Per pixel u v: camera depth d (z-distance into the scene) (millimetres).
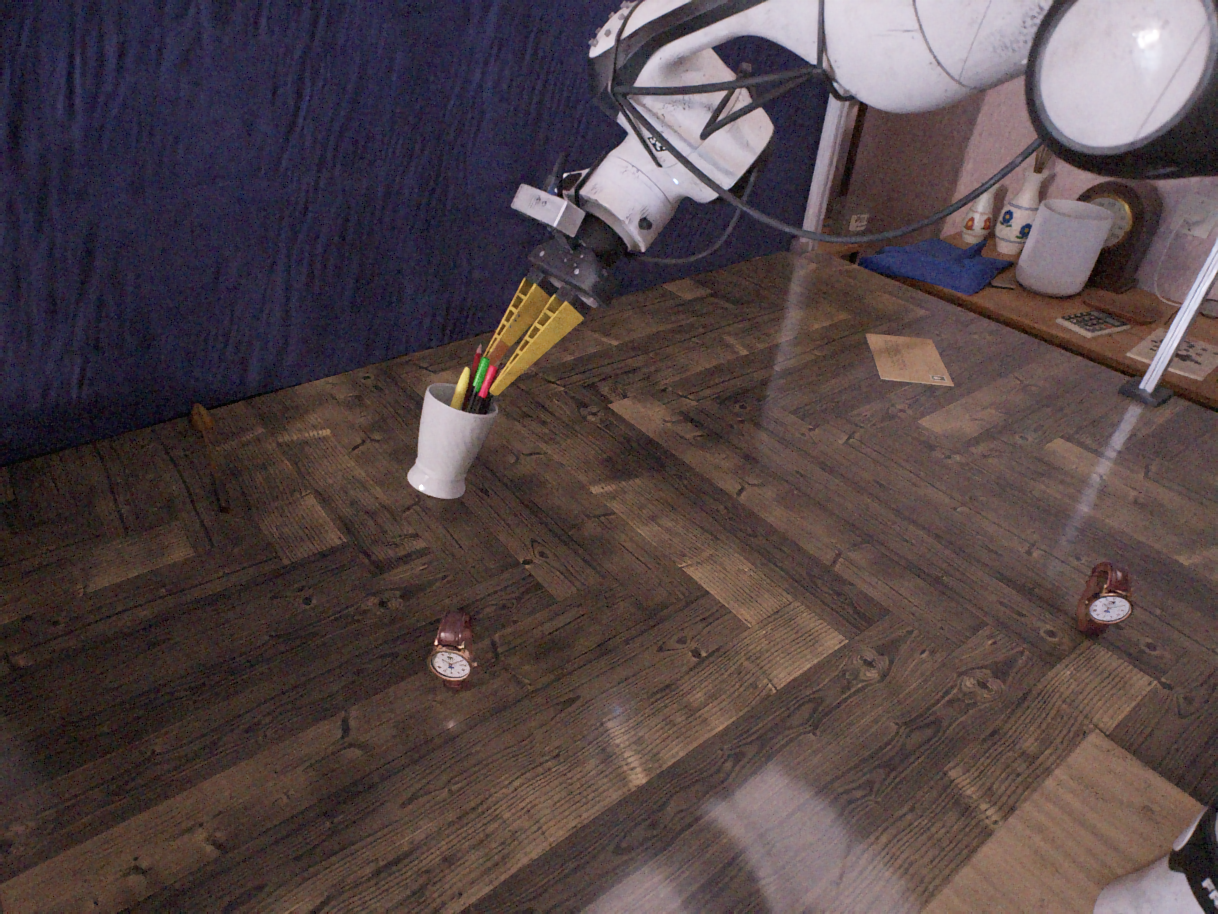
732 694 742
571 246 763
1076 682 773
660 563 883
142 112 877
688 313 1417
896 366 1287
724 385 1213
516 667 755
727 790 662
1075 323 1648
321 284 1100
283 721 695
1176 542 957
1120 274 1794
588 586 848
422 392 1154
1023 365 1315
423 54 1030
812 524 951
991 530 958
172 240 961
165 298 990
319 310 1118
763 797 658
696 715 721
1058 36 355
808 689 751
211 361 1065
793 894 595
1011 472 1060
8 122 810
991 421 1165
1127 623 842
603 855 612
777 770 679
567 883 593
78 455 992
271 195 1001
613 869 604
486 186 1184
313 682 730
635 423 1114
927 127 2167
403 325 1218
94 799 629
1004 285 1813
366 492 960
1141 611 858
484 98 1111
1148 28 322
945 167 2164
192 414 1040
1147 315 1723
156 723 687
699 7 558
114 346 979
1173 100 328
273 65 930
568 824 631
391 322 1202
